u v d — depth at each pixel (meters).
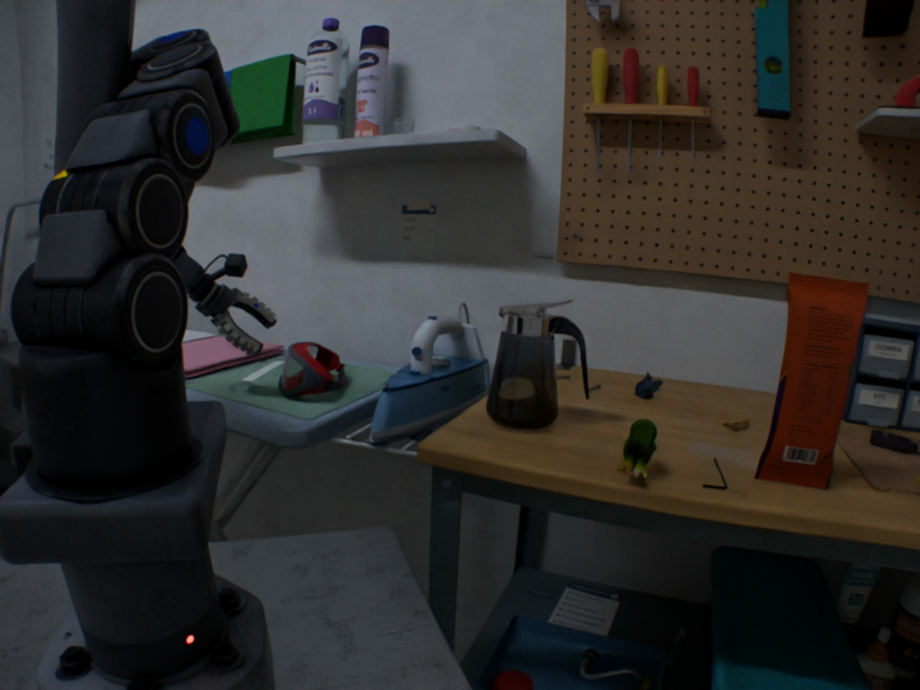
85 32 0.259
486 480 0.506
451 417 0.754
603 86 0.728
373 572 0.468
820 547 0.379
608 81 0.751
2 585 0.356
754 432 0.562
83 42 0.260
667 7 0.683
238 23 1.061
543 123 0.830
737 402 0.689
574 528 0.944
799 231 0.676
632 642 0.705
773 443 0.409
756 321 0.748
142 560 0.227
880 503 0.368
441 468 0.522
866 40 0.571
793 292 0.385
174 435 0.256
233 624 0.318
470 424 0.568
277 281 1.133
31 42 1.509
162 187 0.240
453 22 0.855
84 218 0.215
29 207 1.675
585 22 0.743
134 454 0.231
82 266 0.213
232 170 1.137
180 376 0.265
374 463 1.110
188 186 0.276
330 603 0.417
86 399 0.211
